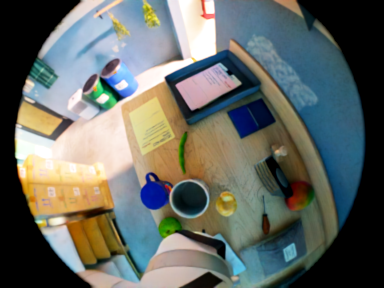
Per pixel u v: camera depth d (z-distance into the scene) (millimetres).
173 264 64
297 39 201
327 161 265
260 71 408
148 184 348
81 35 810
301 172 365
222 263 74
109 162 1489
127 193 1348
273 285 247
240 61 466
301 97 299
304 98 288
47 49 635
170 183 431
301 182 310
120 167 1444
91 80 1278
